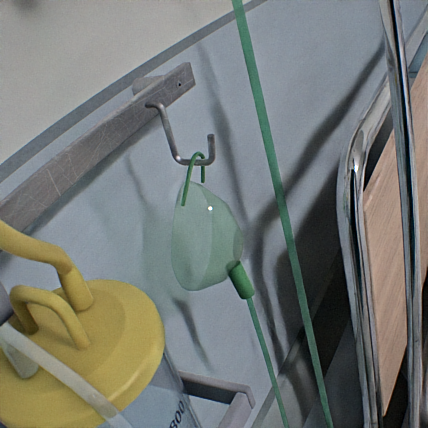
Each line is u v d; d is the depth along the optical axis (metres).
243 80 0.682
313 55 0.899
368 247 0.668
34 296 0.246
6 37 0.340
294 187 0.860
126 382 0.241
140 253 0.519
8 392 0.239
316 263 0.977
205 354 0.643
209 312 0.647
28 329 0.270
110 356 0.249
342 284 1.055
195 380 0.349
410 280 0.597
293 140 0.844
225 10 0.626
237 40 0.659
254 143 0.724
